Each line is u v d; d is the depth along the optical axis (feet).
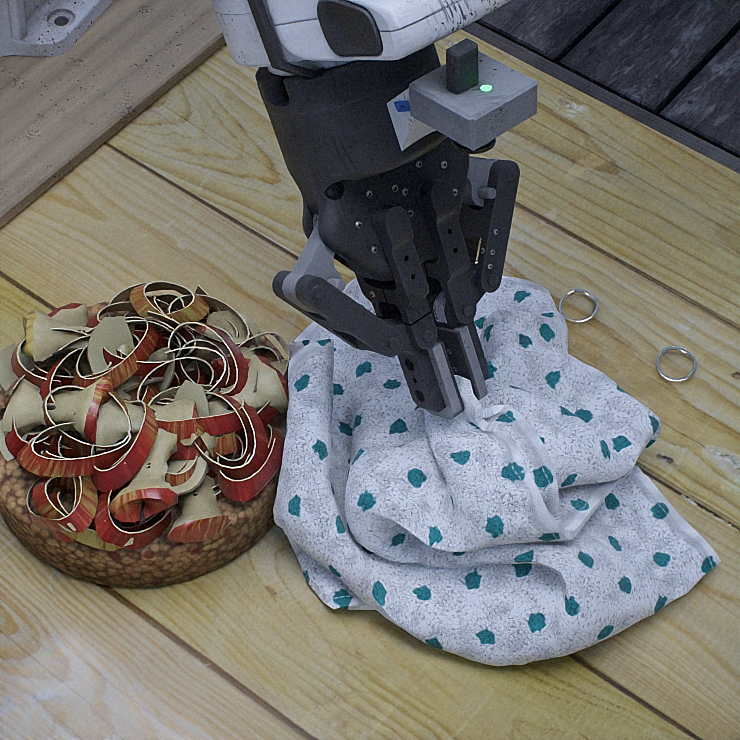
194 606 2.619
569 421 2.530
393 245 2.335
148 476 2.537
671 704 2.522
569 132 3.233
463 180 2.427
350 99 2.210
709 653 2.572
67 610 2.614
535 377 2.657
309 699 2.526
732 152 7.260
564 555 2.476
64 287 3.001
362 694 2.531
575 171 3.172
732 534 2.699
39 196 3.132
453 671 2.554
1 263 3.034
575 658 2.567
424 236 2.400
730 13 7.760
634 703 2.523
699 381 2.880
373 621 2.604
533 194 3.137
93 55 3.308
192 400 2.629
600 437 2.530
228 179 3.158
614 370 2.894
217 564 2.639
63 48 3.304
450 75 2.085
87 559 2.576
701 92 7.456
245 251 3.052
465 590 2.544
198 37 3.339
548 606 2.507
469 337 2.482
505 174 2.468
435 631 2.528
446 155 2.401
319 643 2.581
